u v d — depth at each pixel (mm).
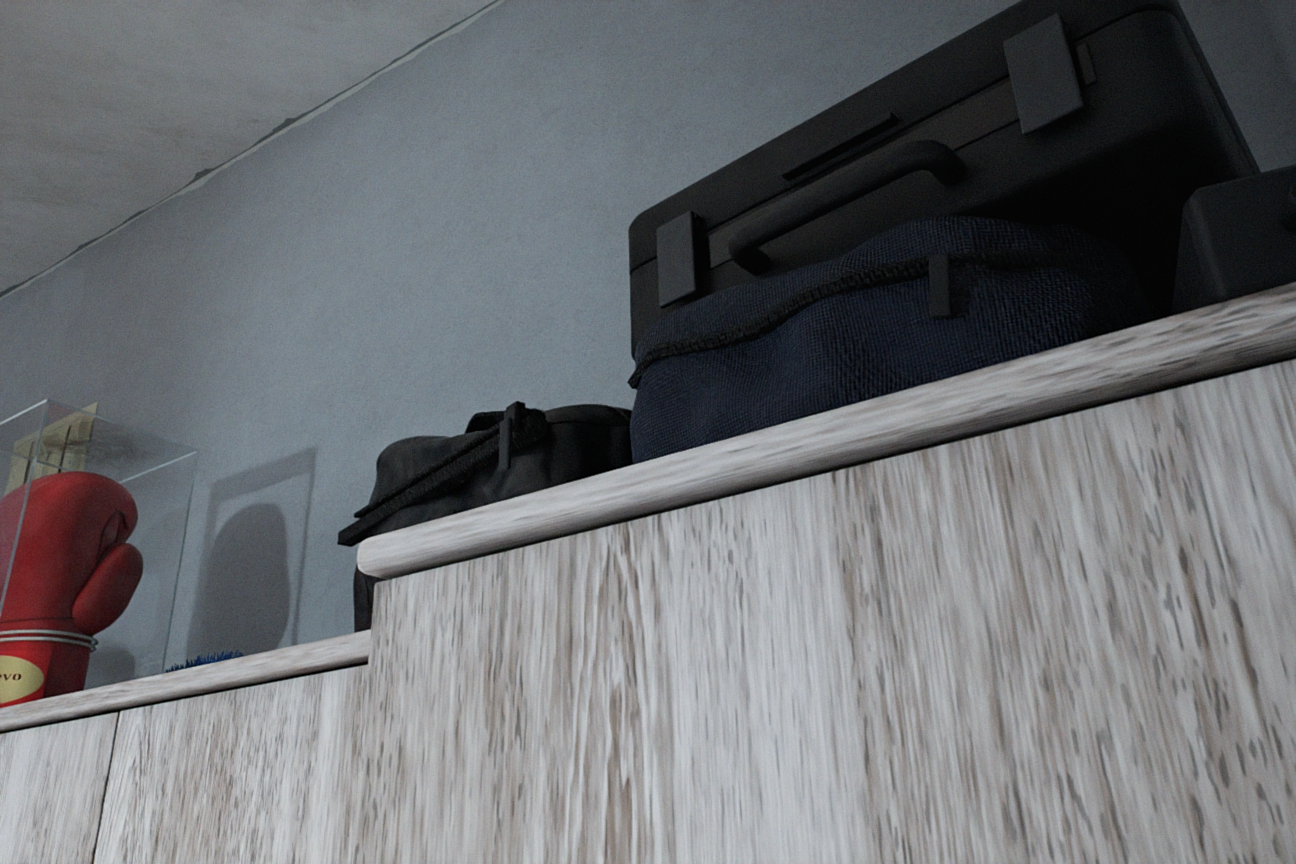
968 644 303
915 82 447
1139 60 379
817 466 349
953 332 383
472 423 792
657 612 368
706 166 1156
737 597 351
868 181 416
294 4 1494
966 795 289
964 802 289
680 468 368
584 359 1164
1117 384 297
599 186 1246
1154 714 270
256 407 1508
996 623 300
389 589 450
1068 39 401
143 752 727
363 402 1368
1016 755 286
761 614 344
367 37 1557
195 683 700
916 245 407
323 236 1558
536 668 390
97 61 1583
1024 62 402
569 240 1244
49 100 1657
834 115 474
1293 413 275
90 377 1840
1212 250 297
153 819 696
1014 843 279
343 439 1366
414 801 402
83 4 1480
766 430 354
